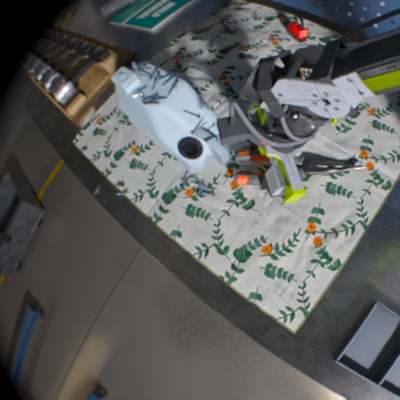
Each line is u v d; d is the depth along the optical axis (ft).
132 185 1.671
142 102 1.262
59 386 3.796
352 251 1.586
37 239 4.543
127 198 1.650
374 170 1.705
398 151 1.742
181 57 1.951
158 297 4.361
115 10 2.287
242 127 1.151
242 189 1.665
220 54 1.947
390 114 1.813
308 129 1.190
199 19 2.099
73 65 1.969
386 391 1.320
